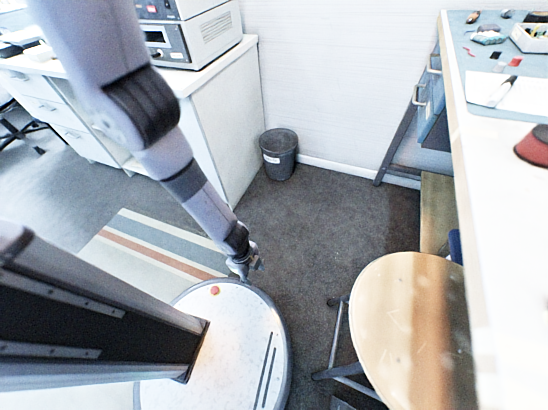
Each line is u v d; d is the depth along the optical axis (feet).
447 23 2.197
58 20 0.556
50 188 5.357
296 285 3.483
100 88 0.732
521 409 0.489
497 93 1.217
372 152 4.343
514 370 0.531
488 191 0.869
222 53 3.084
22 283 0.770
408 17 2.726
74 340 0.999
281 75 3.925
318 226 4.136
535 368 0.530
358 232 3.996
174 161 1.024
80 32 0.584
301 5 3.065
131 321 1.326
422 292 1.432
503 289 0.645
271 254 3.848
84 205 4.916
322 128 4.395
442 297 1.405
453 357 1.214
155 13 2.328
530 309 0.608
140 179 5.328
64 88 3.779
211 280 2.789
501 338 0.572
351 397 2.618
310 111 4.222
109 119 0.798
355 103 3.767
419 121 2.335
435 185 3.692
